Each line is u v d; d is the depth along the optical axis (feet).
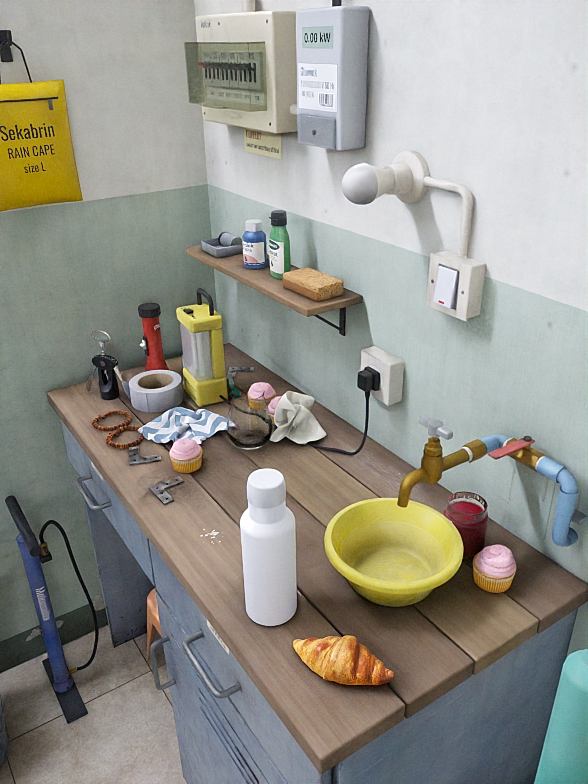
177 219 5.478
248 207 5.058
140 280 5.505
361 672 2.748
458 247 3.413
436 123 3.312
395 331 4.013
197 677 3.855
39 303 5.123
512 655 3.161
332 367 4.694
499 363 3.396
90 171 4.958
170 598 3.897
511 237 3.123
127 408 4.923
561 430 3.186
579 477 3.173
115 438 4.555
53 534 5.974
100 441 4.525
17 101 4.359
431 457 3.107
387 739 2.796
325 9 3.478
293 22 3.930
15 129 4.403
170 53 4.950
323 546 3.561
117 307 5.484
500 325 3.323
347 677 2.751
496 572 3.189
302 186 4.402
